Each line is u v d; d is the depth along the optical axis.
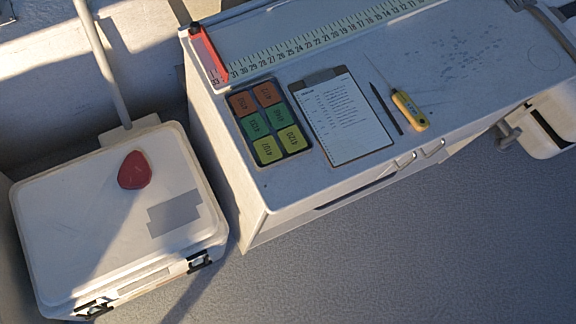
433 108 1.102
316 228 1.774
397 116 1.095
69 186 1.391
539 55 1.156
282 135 1.053
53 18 1.266
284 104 1.086
